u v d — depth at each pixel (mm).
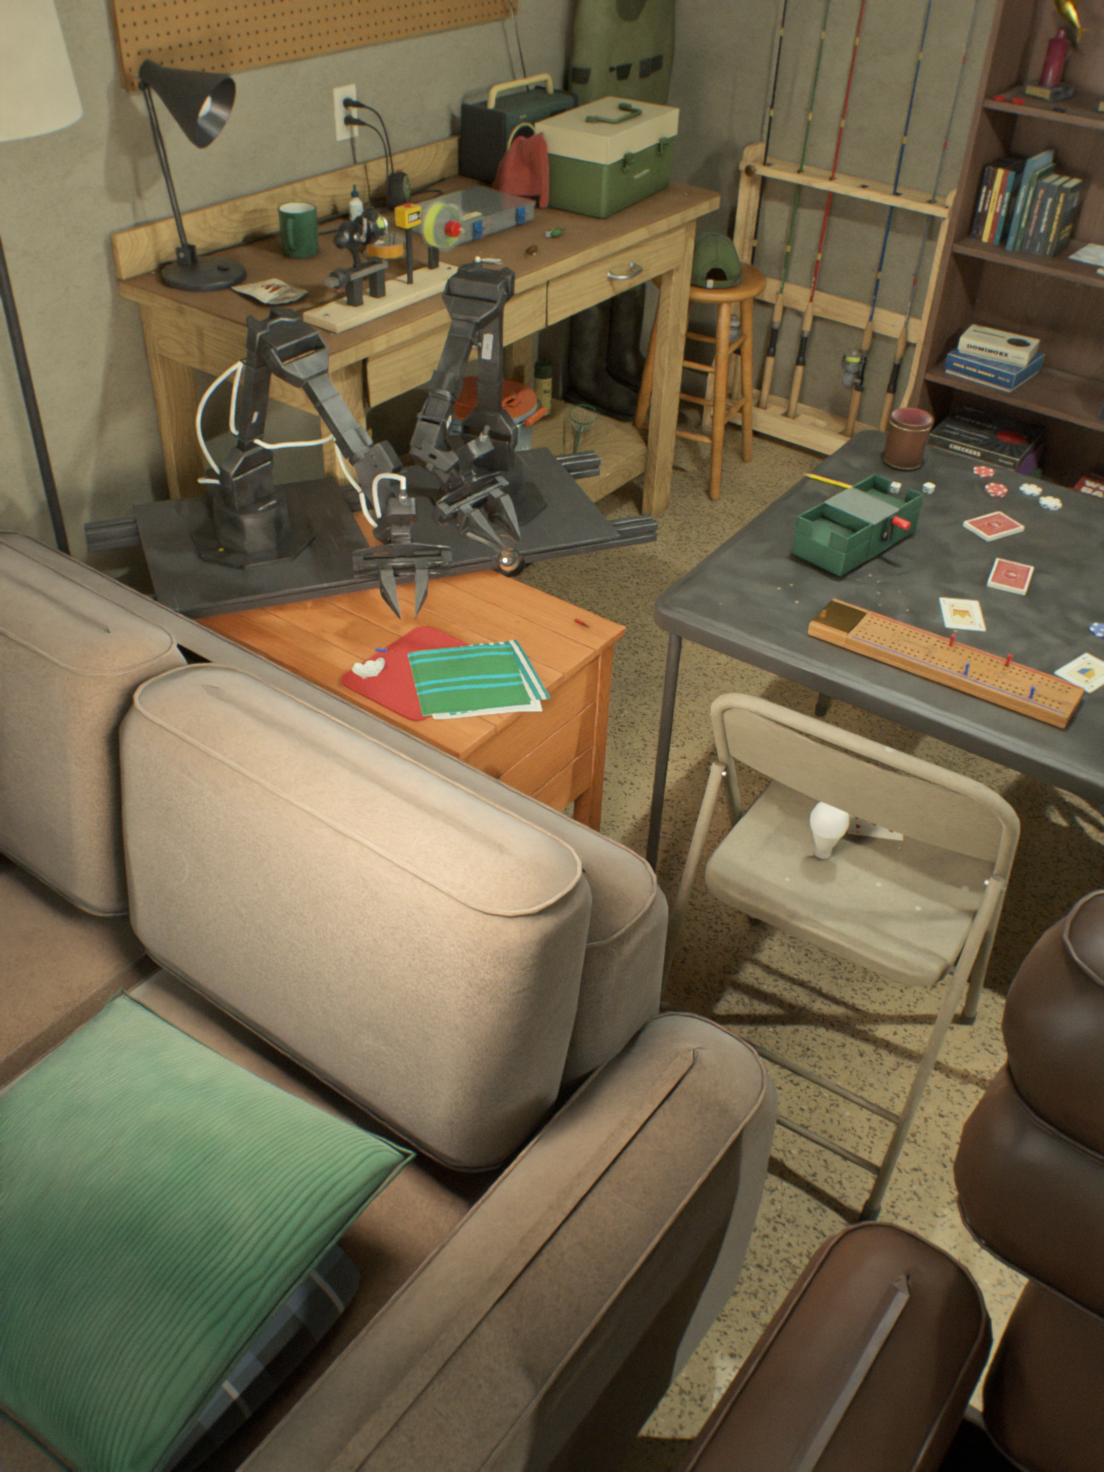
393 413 3546
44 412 2654
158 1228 1242
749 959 2460
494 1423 1219
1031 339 3567
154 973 1829
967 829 1737
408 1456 1174
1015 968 2468
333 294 2619
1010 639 2066
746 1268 1968
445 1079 1414
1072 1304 1226
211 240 2778
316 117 2923
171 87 2409
